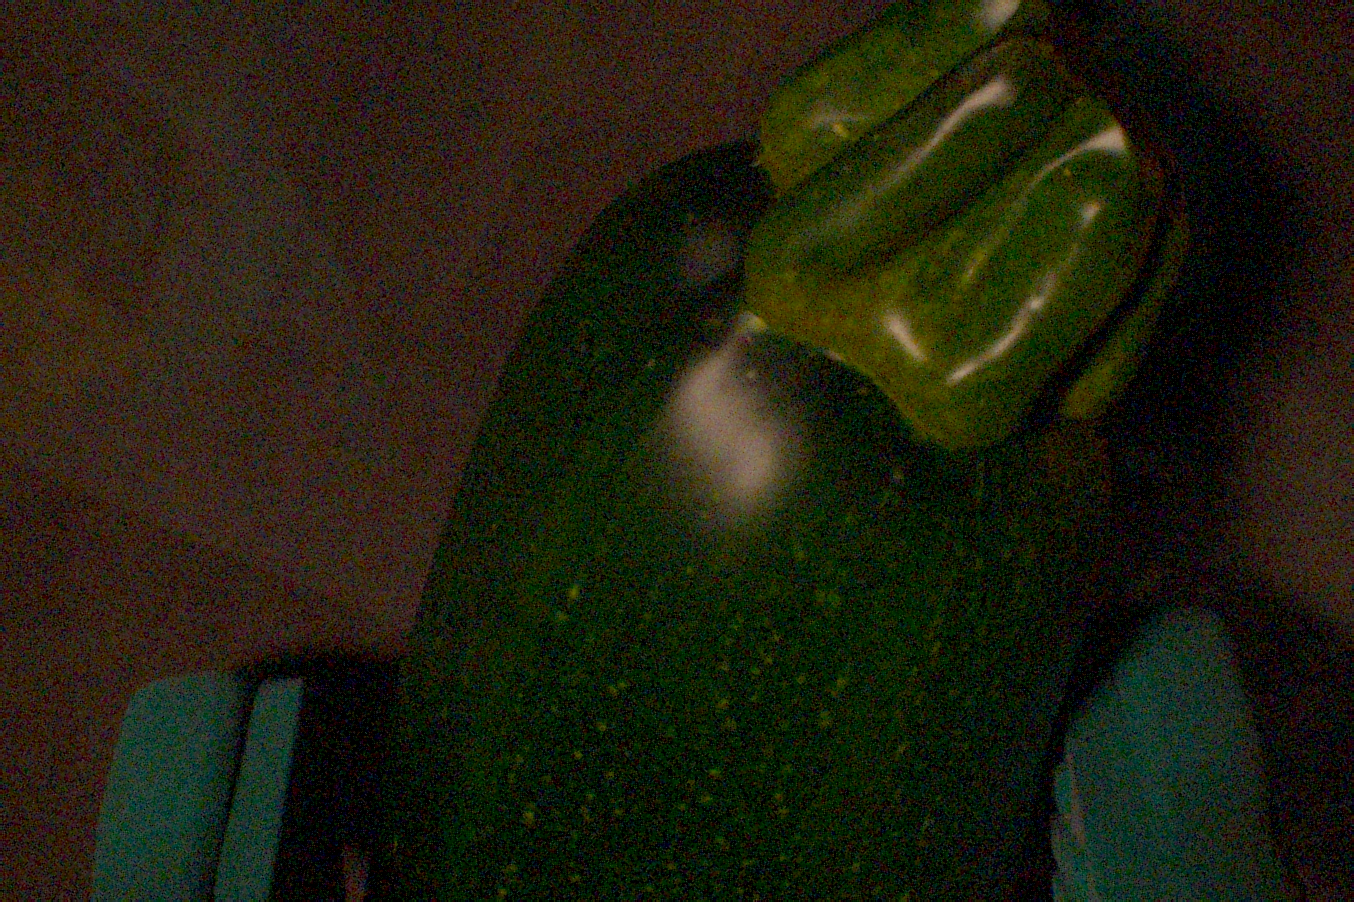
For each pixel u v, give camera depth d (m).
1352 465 0.215
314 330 0.201
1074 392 0.176
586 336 0.176
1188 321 0.205
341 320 0.200
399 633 0.221
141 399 0.204
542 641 0.178
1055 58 0.163
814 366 0.170
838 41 0.175
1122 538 0.219
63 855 0.235
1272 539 0.220
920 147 0.163
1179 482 0.215
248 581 0.216
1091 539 0.181
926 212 0.165
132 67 0.186
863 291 0.168
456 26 0.185
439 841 0.191
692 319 0.171
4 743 0.226
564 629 0.177
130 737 0.203
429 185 0.193
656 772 0.178
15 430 0.205
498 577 0.181
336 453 0.208
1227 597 0.224
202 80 0.187
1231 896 0.181
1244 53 0.190
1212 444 0.213
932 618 0.173
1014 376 0.168
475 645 0.184
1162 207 0.171
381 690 0.225
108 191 0.192
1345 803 0.241
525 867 0.186
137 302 0.198
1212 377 0.209
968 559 0.173
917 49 0.171
